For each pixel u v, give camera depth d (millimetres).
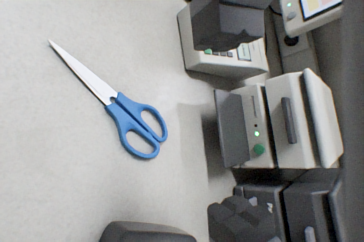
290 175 330
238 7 53
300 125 238
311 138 236
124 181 178
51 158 141
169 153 223
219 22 51
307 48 576
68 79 159
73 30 169
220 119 239
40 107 142
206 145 275
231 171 310
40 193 133
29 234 126
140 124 198
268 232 63
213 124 297
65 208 142
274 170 395
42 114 142
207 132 282
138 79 210
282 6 428
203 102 288
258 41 334
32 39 146
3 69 131
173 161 226
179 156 234
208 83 306
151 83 222
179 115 246
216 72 301
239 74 333
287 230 256
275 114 258
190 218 229
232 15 52
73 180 149
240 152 260
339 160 560
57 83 153
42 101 143
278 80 257
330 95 346
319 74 581
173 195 217
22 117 133
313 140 236
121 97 183
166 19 260
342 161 555
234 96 275
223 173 294
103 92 174
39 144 138
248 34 56
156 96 224
